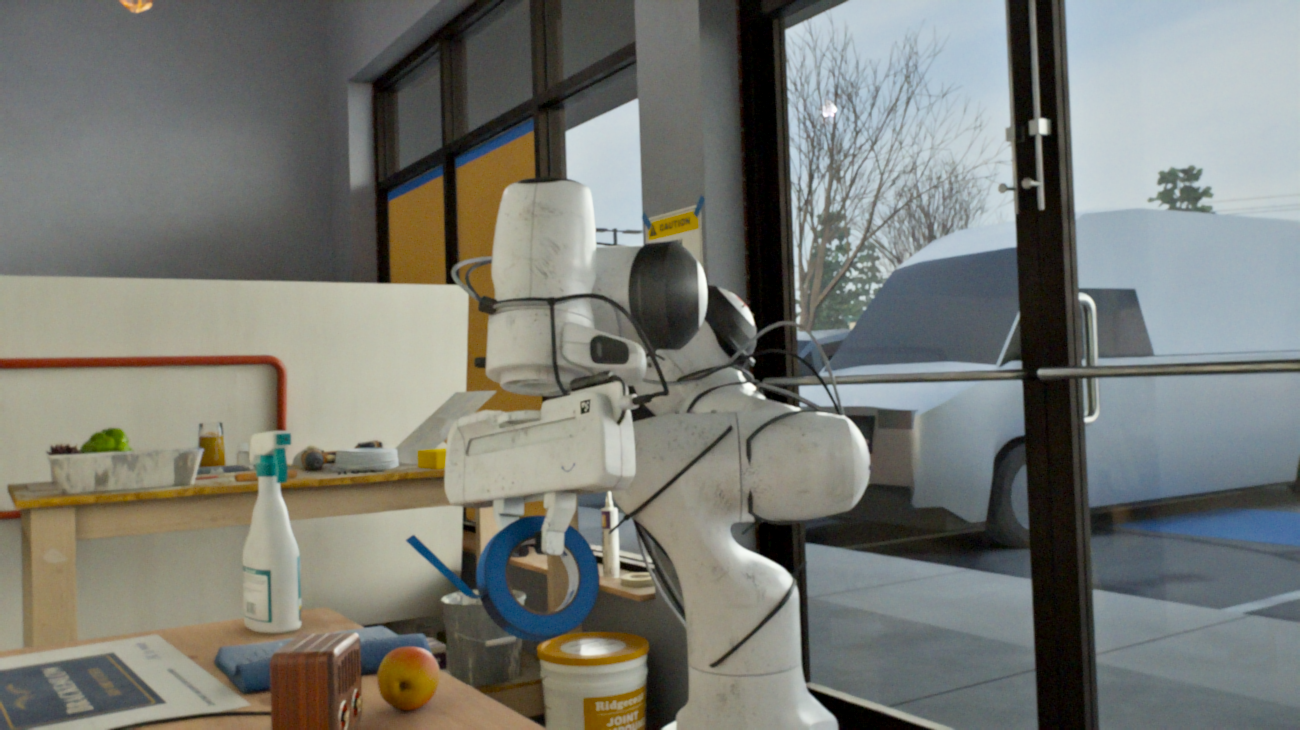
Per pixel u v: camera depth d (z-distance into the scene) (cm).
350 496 288.3
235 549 357.3
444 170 482.1
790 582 105.1
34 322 320.3
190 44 549.5
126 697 114.8
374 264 560.0
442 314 387.0
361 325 371.9
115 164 528.9
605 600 337.0
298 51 578.0
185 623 351.3
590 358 86.7
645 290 94.5
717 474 101.9
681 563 104.1
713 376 129.3
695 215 292.3
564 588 316.3
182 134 545.6
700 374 131.1
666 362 132.6
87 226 521.2
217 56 556.2
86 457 255.1
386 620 387.4
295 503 280.7
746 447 102.0
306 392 364.3
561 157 406.9
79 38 523.0
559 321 86.9
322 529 371.9
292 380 361.5
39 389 322.7
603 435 80.3
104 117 527.2
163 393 340.9
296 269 572.5
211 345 347.0
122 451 280.3
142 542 342.0
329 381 368.1
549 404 85.2
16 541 323.5
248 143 562.4
